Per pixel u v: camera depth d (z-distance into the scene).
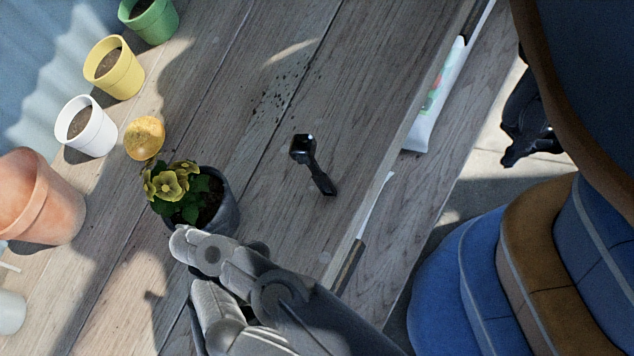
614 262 0.348
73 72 0.803
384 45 0.487
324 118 0.499
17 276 0.745
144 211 0.619
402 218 0.975
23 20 0.700
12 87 0.719
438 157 0.975
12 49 0.697
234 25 0.643
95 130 0.664
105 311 0.595
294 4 0.588
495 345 0.596
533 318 0.499
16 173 0.691
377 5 0.511
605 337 0.423
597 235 0.360
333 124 0.490
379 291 0.950
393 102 0.458
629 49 0.152
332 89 0.507
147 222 0.608
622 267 0.339
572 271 0.447
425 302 0.888
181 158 0.612
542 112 0.492
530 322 0.521
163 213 0.485
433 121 0.963
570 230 0.417
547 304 0.458
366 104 0.475
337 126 0.486
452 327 0.841
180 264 0.548
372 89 0.477
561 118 0.194
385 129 0.452
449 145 0.971
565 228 0.429
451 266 0.878
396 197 0.999
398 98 0.456
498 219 0.640
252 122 0.560
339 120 0.487
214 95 0.617
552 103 0.199
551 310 0.454
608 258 0.352
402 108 0.450
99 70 0.729
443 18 0.458
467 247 0.652
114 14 0.812
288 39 0.573
